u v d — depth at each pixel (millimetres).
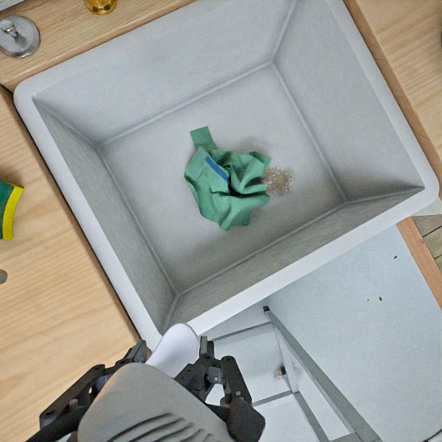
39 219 370
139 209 626
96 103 484
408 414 1348
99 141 610
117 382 75
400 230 1375
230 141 646
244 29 497
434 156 423
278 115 656
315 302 1332
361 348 1341
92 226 394
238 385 169
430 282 1378
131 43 406
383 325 1353
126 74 453
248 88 653
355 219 474
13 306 364
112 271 394
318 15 460
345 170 606
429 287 1377
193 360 232
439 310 1376
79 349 369
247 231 642
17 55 379
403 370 1353
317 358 1324
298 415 1309
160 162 632
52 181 386
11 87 397
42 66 390
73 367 367
